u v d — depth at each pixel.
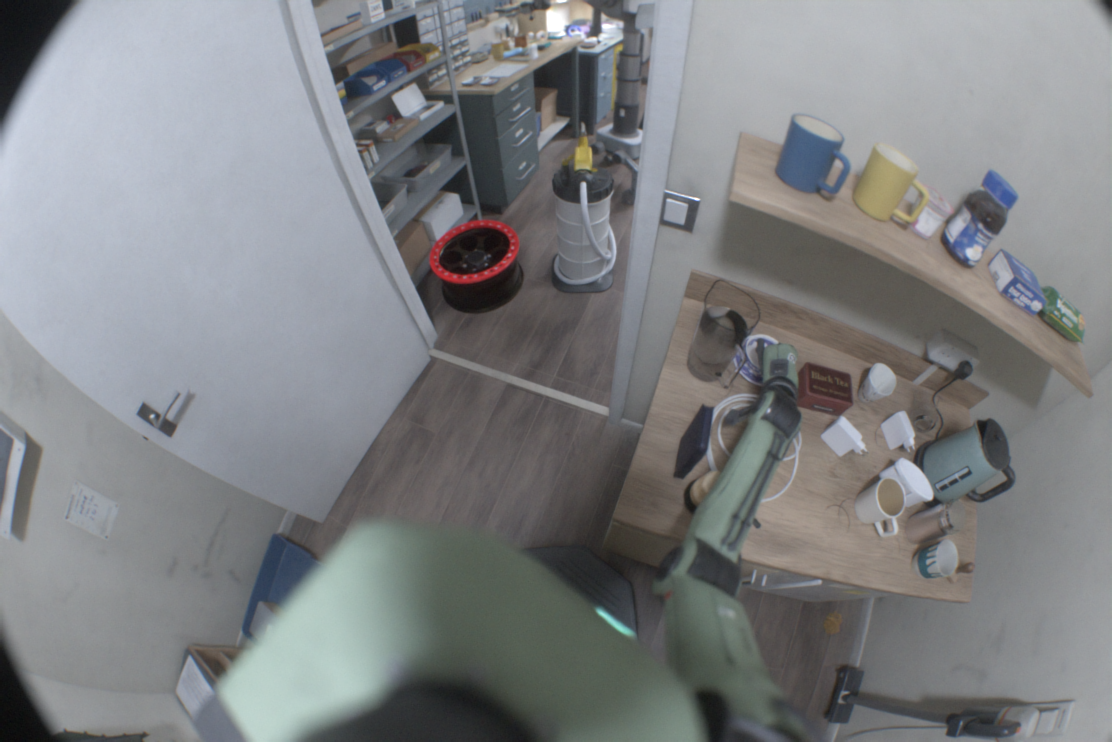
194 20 0.265
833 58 0.388
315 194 0.914
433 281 2.156
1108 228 0.221
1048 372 0.561
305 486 1.314
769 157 0.525
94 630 0.329
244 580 1.171
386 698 0.082
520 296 2.095
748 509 0.494
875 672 1.012
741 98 0.517
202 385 0.766
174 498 0.817
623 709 0.114
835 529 0.681
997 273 0.422
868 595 0.919
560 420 1.754
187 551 0.866
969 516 0.664
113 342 0.449
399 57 1.222
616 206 2.493
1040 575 0.485
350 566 0.126
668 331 1.113
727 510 0.488
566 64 2.509
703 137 0.608
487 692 0.107
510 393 1.814
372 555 0.129
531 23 2.214
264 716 0.087
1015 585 0.570
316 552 1.411
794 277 0.788
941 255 0.444
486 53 1.905
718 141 0.603
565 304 2.070
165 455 0.775
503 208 2.425
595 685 0.120
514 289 2.088
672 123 0.594
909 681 0.809
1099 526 0.319
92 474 0.468
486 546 0.158
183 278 0.612
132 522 0.621
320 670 0.103
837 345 0.879
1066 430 0.542
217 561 1.019
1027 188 0.335
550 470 1.643
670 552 0.479
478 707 0.099
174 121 0.393
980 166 0.377
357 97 1.179
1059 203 0.297
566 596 0.157
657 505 0.716
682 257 0.871
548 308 2.056
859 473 0.737
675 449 0.769
